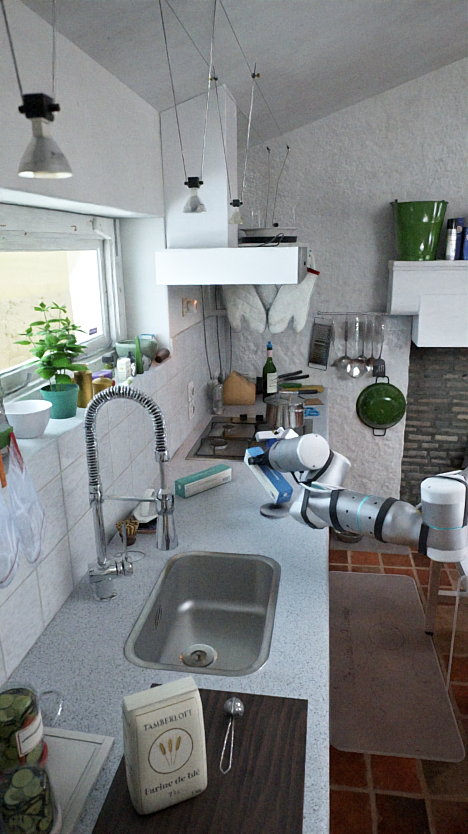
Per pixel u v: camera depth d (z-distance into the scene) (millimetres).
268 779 882
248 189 3123
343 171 3023
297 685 1073
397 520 1330
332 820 1750
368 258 3128
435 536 1270
